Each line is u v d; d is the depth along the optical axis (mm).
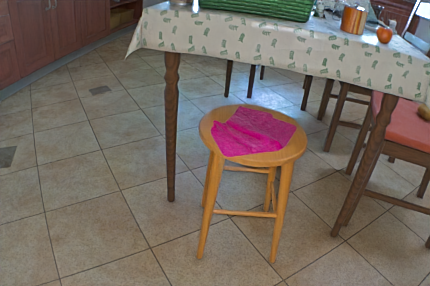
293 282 969
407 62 697
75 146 1485
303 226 1189
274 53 774
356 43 711
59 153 1423
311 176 1466
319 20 892
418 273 1002
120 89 2090
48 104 1835
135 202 1215
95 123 1686
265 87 2342
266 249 1082
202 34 790
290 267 1021
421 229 1202
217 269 994
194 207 1227
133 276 933
